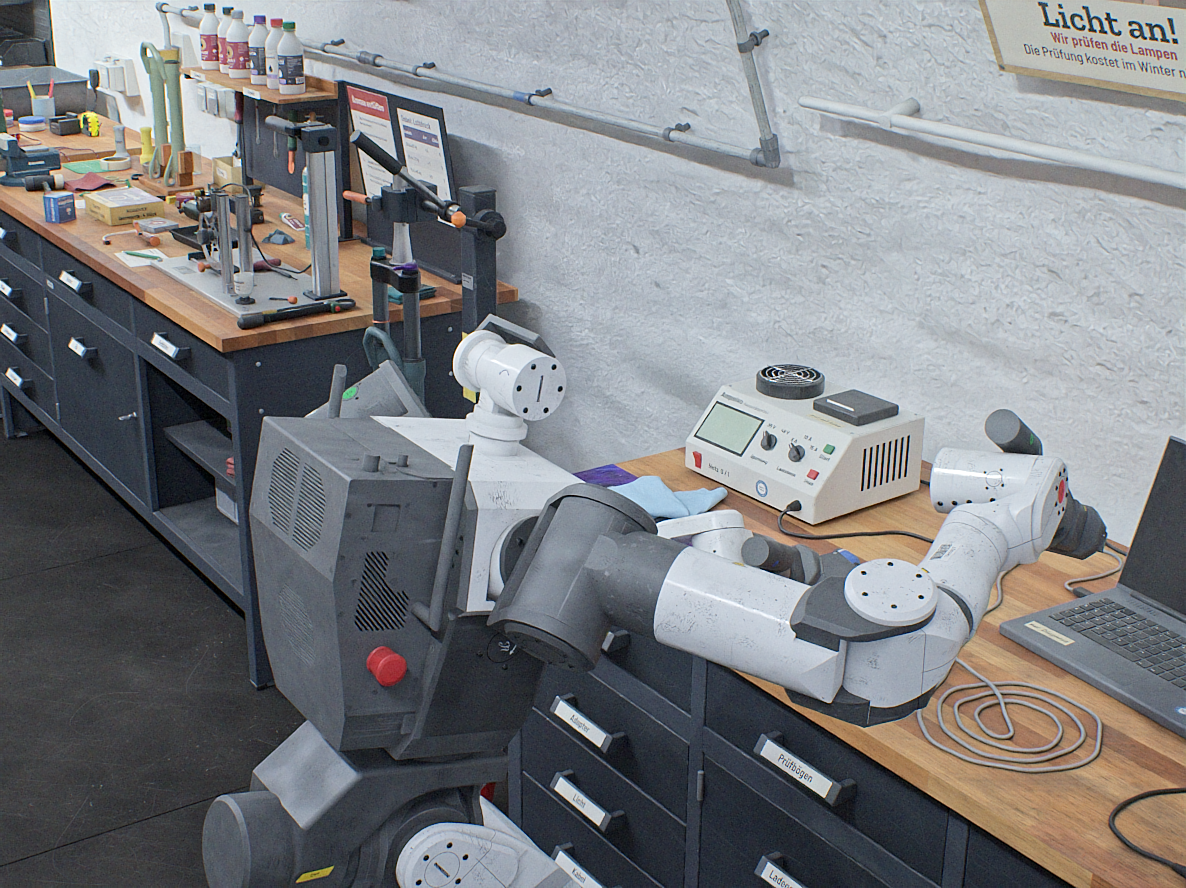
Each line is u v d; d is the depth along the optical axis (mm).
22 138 5432
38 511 4622
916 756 1882
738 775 2213
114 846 3120
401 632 1553
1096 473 2547
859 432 2496
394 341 3620
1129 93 2150
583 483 1487
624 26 3062
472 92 3696
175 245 4085
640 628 1445
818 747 2057
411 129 3757
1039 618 2179
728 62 2849
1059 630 2147
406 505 1512
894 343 2848
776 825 2164
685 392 3406
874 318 2875
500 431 1632
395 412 1793
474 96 3697
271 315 3451
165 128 4701
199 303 3600
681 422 3450
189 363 3637
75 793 3287
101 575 4237
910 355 2824
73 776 3346
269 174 4464
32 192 4649
